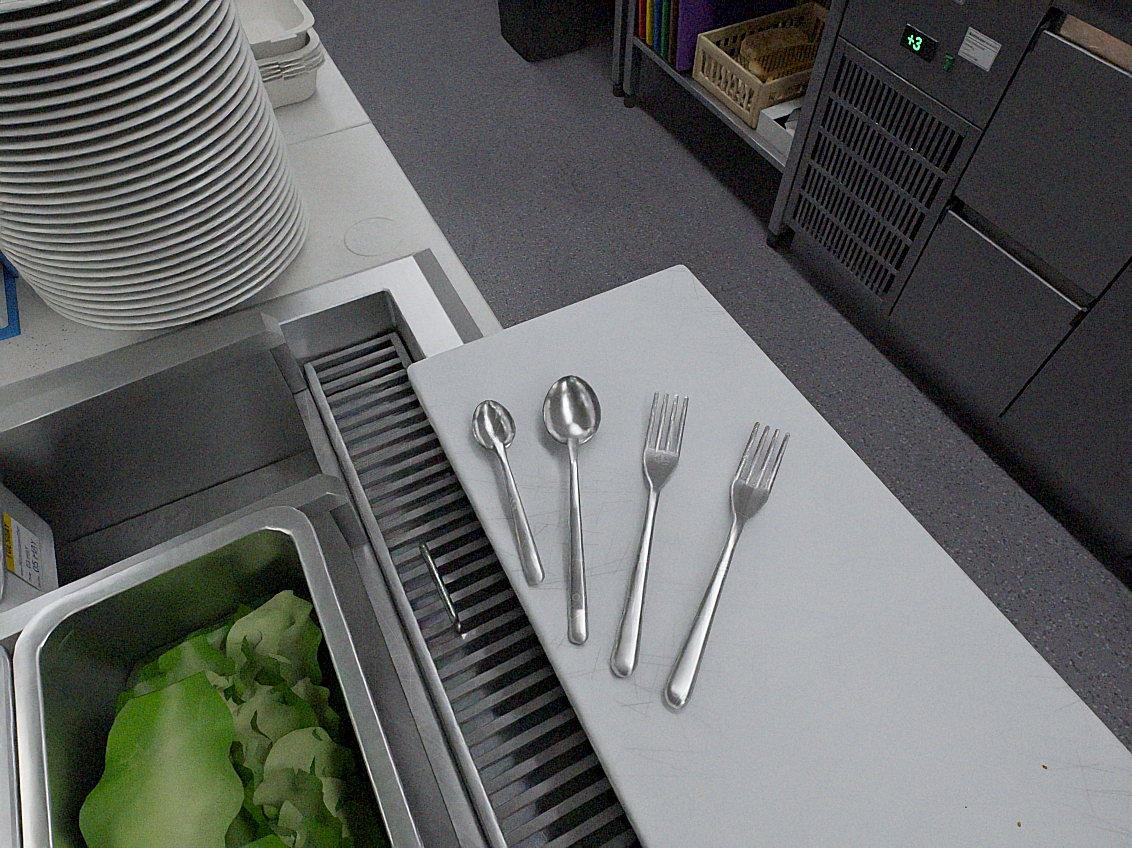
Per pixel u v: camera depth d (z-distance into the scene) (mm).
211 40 489
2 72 428
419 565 531
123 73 462
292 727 424
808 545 440
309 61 757
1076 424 1345
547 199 2137
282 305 592
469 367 525
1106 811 356
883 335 1789
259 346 559
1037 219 1263
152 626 467
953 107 1325
